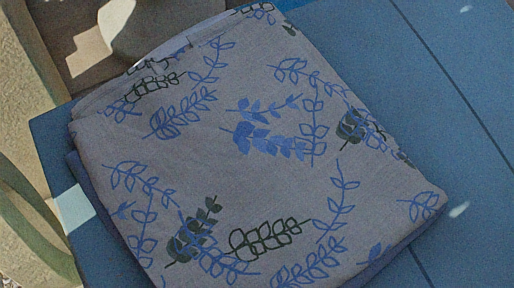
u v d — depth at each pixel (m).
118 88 0.505
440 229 0.457
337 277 0.407
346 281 0.415
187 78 0.494
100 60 1.166
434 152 0.487
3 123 0.763
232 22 0.531
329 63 0.526
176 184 0.456
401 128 0.497
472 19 0.553
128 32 1.127
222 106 0.479
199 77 0.493
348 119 0.478
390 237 0.419
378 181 0.452
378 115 0.503
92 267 0.443
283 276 0.411
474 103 0.509
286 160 0.461
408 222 0.425
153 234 0.437
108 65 1.160
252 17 0.522
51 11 1.228
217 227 0.441
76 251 0.449
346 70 0.523
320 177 0.458
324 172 0.460
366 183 0.453
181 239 0.436
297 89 0.494
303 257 0.419
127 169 0.461
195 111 0.476
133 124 0.479
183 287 0.417
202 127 0.471
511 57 0.533
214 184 0.455
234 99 0.485
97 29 1.202
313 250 0.420
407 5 0.559
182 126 0.472
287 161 0.460
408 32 0.543
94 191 0.458
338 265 0.409
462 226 0.457
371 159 0.463
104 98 0.501
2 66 0.668
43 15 1.223
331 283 0.406
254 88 0.494
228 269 0.424
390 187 0.446
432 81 0.519
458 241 0.452
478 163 0.482
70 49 1.180
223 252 0.432
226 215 0.445
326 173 0.460
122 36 1.131
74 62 1.165
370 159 0.463
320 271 0.407
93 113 0.488
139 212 0.446
